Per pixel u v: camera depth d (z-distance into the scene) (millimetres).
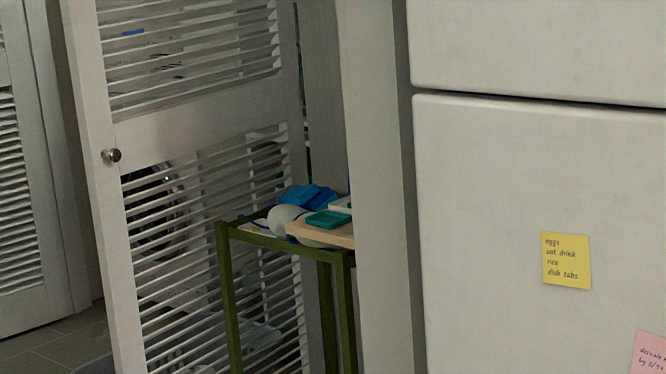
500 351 1565
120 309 2334
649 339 1378
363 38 1656
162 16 2336
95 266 4140
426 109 1544
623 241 1367
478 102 1477
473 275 1563
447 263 1594
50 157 3850
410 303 1737
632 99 1306
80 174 4030
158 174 2379
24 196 3780
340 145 2572
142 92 2318
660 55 1264
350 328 2184
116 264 2309
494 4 1412
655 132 1295
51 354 3674
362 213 1760
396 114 1648
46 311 3910
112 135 2259
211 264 3731
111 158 2214
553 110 1392
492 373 1588
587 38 1327
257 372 2744
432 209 1587
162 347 3114
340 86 2519
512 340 1543
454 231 1567
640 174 1324
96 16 2189
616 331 1411
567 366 1484
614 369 1430
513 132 1444
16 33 3657
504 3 1400
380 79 1653
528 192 1453
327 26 2498
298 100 2751
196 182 3647
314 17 2520
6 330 3818
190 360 3193
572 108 1377
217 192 2546
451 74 1494
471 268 1562
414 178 1698
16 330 3844
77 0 2146
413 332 1754
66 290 3995
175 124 2405
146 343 3070
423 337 1777
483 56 1447
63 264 3969
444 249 1591
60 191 3901
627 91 1307
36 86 3781
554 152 1406
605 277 1401
